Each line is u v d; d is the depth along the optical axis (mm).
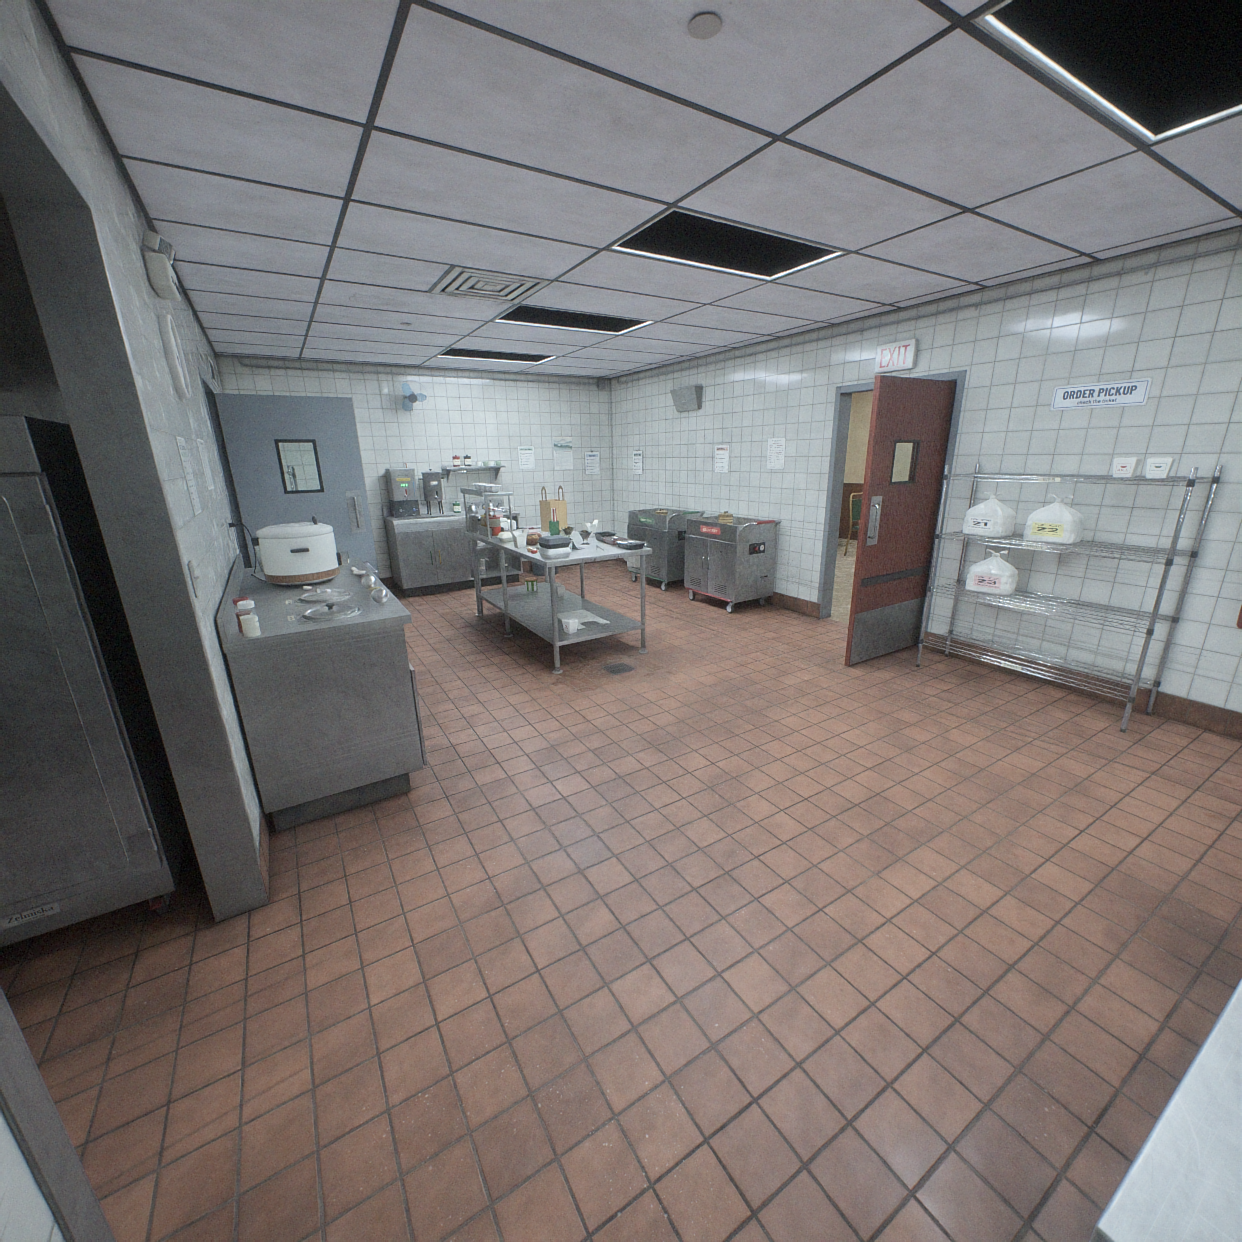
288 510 4753
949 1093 1402
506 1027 1584
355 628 2369
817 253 3038
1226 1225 494
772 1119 1354
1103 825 2378
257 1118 1376
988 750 2984
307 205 2326
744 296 3815
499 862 2228
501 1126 1350
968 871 2135
